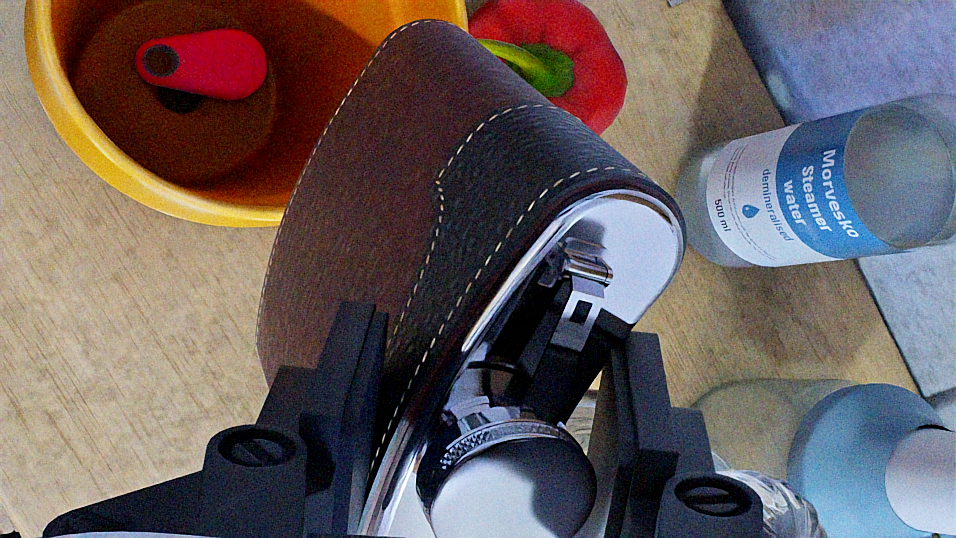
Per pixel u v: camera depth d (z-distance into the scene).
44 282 0.516
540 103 0.222
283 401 0.186
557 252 0.188
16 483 0.505
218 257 0.546
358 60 0.505
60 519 0.153
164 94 0.542
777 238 0.582
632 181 0.190
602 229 0.188
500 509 0.185
